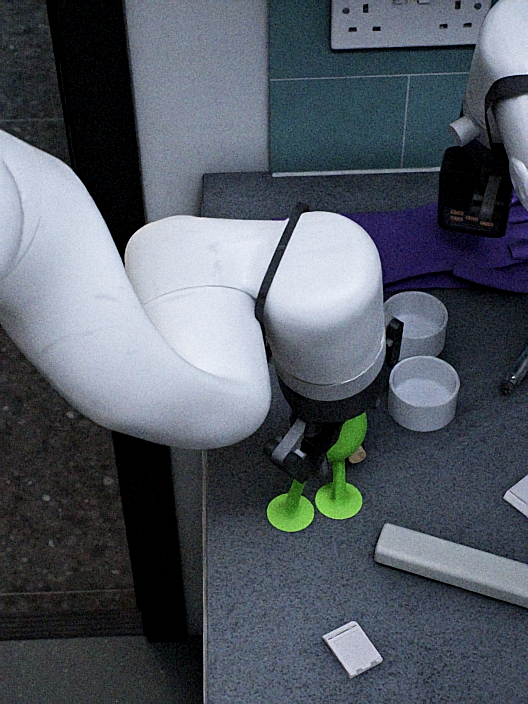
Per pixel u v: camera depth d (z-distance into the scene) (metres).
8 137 0.668
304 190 1.407
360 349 0.837
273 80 1.336
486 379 1.231
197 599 2.037
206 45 1.312
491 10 0.900
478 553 1.080
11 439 2.376
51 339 0.708
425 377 1.222
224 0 1.276
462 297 1.301
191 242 0.800
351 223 0.800
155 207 1.462
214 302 0.787
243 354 0.780
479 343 1.261
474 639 1.055
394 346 1.002
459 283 1.305
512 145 0.899
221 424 0.772
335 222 0.799
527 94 0.884
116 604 2.151
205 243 0.801
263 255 0.797
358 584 1.089
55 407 2.423
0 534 2.243
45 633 2.116
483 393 1.220
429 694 1.024
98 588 2.171
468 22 1.284
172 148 1.403
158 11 1.283
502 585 1.062
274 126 1.377
